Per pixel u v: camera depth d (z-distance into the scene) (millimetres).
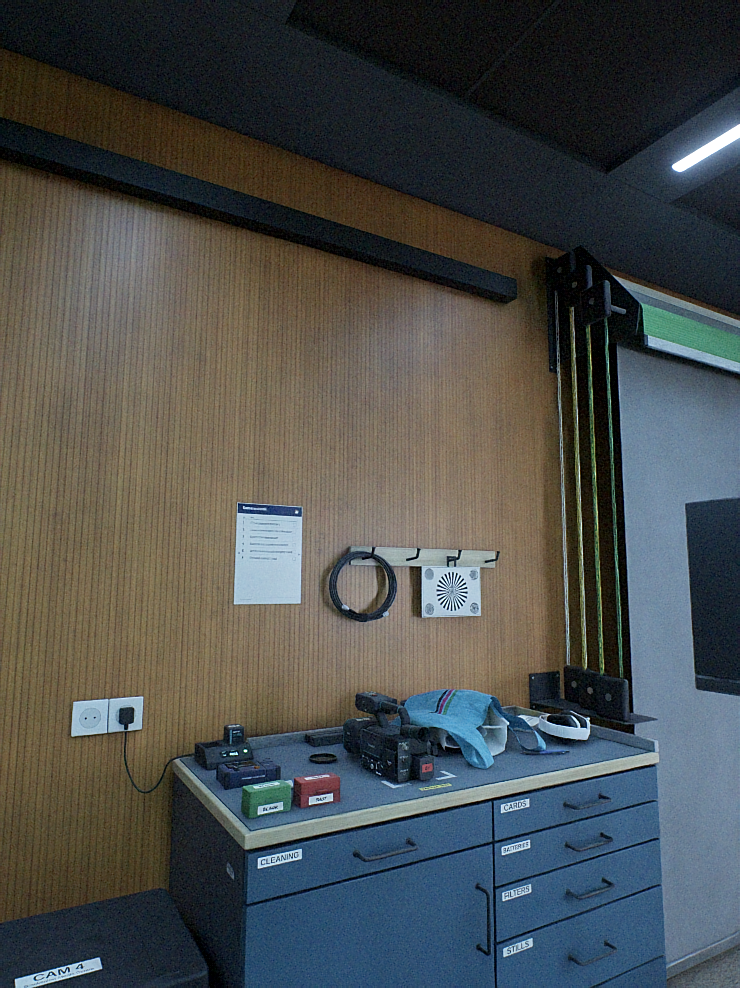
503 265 2542
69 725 1599
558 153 2104
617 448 2764
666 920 2184
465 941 1409
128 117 1848
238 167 2007
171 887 1631
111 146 1814
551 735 1889
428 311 2324
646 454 2409
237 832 1227
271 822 1246
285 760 1676
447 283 2354
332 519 2034
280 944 1205
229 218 1937
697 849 2305
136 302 1800
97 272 1756
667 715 2304
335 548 2027
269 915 1201
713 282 3003
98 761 1622
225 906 1271
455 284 2361
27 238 1676
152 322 1817
